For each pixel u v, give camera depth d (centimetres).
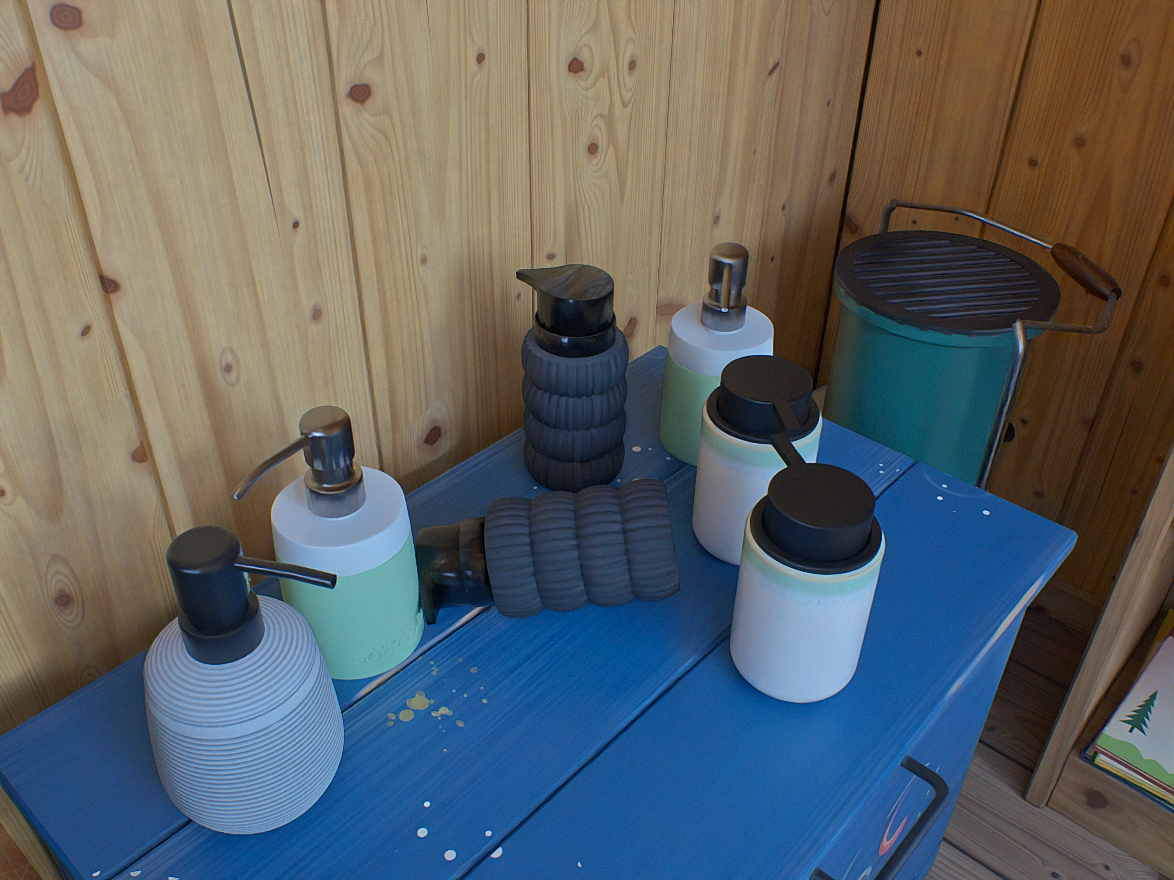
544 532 65.7
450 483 82.1
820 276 131.5
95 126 57.1
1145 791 99.9
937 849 101.8
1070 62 103.9
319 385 76.5
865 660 67.7
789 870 55.6
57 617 67.7
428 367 84.5
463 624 70.3
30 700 68.7
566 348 74.2
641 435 87.7
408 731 62.7
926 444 100.5
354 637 63.9
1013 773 113.4
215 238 65.1
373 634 64.3
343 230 72.4
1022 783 112.4
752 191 111.0
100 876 54.8
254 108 63.5
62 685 70.1
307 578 48.1
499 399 93.1
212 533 49.3
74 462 64.1
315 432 58.4
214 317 67.4
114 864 55.4
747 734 62.9
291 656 52.2
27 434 61.1
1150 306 109.0
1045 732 117.9
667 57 91.3
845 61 114.6
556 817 58.1
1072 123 106.3
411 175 75.0
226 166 63.7
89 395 63.1
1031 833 107.4
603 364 74.8
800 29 105.5
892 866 56.5
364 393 80.2
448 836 57.0
